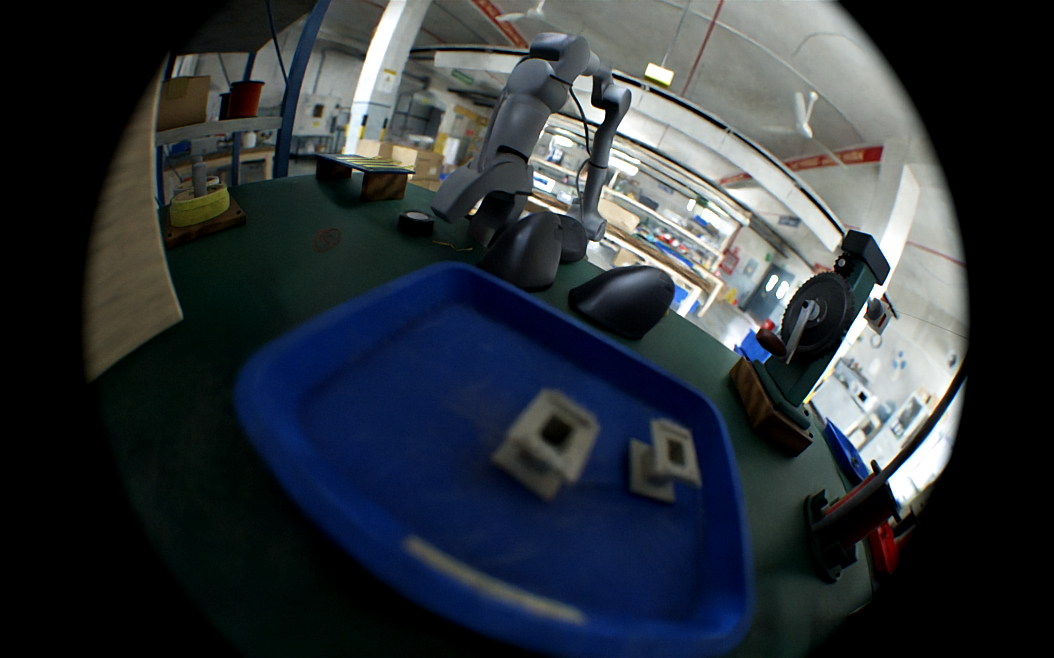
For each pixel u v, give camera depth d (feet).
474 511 0.345
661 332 1.259
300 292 0.564
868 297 0.471
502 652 0.168
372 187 1.277
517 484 0.411
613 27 6.357
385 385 0.472
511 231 1.011
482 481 0.394
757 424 0.809
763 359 5.161
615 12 5.234
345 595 0.166
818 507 0.416
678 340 1.270
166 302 0.221
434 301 0.728
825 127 3.596
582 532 0.362
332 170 1.495
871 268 0.439
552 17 6.993
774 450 0.748
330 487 0.233
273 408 0.275
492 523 0.338
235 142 1.635
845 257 0.547
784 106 4.679
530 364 0.691
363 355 0.500
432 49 9.353
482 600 0.182
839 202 6.438
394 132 18.609
